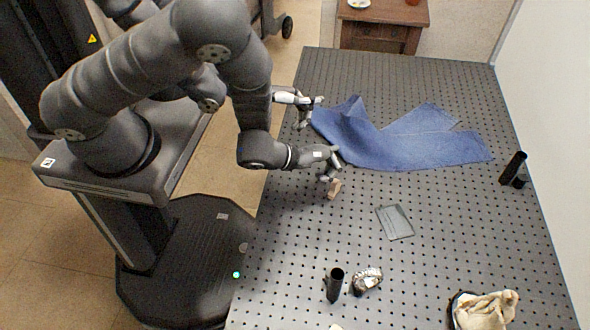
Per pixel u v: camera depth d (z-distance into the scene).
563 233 0.845
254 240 0.892
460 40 1.953
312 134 1.137
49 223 1.875
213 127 2.352
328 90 1.284
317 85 1.303
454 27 1.908
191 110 0.921
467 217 0.932
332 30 2.040
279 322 0.763
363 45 2.087
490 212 0.942
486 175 1.025
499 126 1.159
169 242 1.511
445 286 0.812
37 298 1.614
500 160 1.062
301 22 3.260
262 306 0.785
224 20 0.433
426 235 0.898
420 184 1.004
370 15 1.676
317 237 0.896
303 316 0.771
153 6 0.626
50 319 1.553
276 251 0.872
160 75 0.500
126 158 0.745
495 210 0.946
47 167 0.798
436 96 1.260
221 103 0.796
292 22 3.024
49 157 0.816
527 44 1.131
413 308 0.780
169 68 0.485
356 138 1.068
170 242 1.511
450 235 0.898
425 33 1.963
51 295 1.623
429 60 1.408
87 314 1.568
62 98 0.580
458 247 0.876
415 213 0.941
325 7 1.951
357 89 1.287
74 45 0.863
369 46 2.084
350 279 0.825
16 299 1.610
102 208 1.088
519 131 1.116
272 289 0.810
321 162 1.060
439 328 0.752
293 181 1.013
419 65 1.385
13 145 2.058
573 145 0.850
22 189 2.023
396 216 0.929
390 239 0.888
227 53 0.463
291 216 0.937
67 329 1.526
